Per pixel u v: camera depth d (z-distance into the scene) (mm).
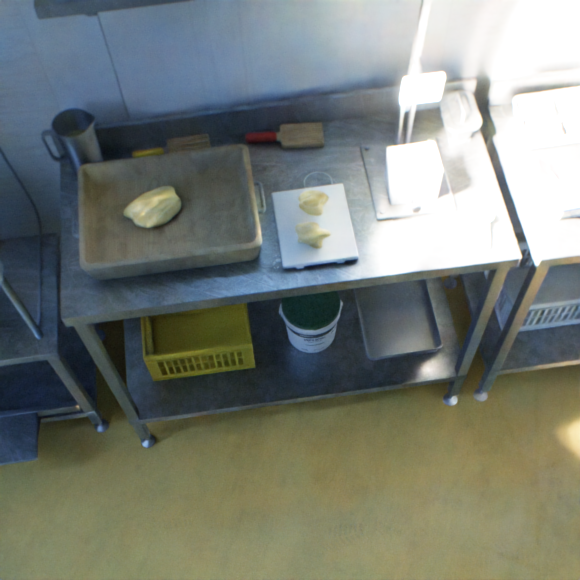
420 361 2533
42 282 2269
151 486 2618
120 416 2736
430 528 2521
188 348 2572
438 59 2025
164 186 1943
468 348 2330
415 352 2514
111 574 2494
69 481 2637
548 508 2535
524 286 2075
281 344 2579
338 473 2614
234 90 2027
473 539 2500
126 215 1899
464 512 2540
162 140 2076
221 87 2013
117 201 1975
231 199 1965
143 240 1919
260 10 1820
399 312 2615
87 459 2670
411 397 2727
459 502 2555
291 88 2047
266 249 1921
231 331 2594
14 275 2284
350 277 1876
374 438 2664
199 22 1827
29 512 2594
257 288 1872
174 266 1875
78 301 1875
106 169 1971
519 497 2555
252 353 2443
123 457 2668
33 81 1916
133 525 2562
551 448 2625
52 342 2180
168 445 2681
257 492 2596
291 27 1874
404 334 2577
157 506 2587
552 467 2596
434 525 2525
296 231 1849
